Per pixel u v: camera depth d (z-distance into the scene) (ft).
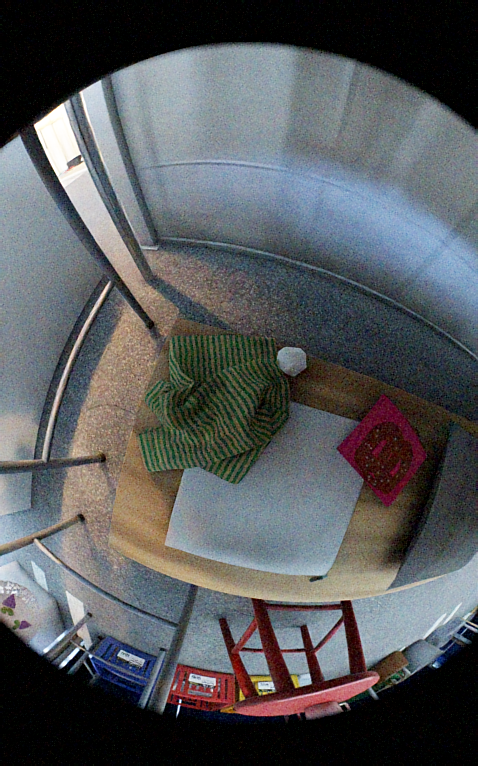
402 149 0.501
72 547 1.404
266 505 0.915
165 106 0.472
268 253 2.183
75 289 1.813
